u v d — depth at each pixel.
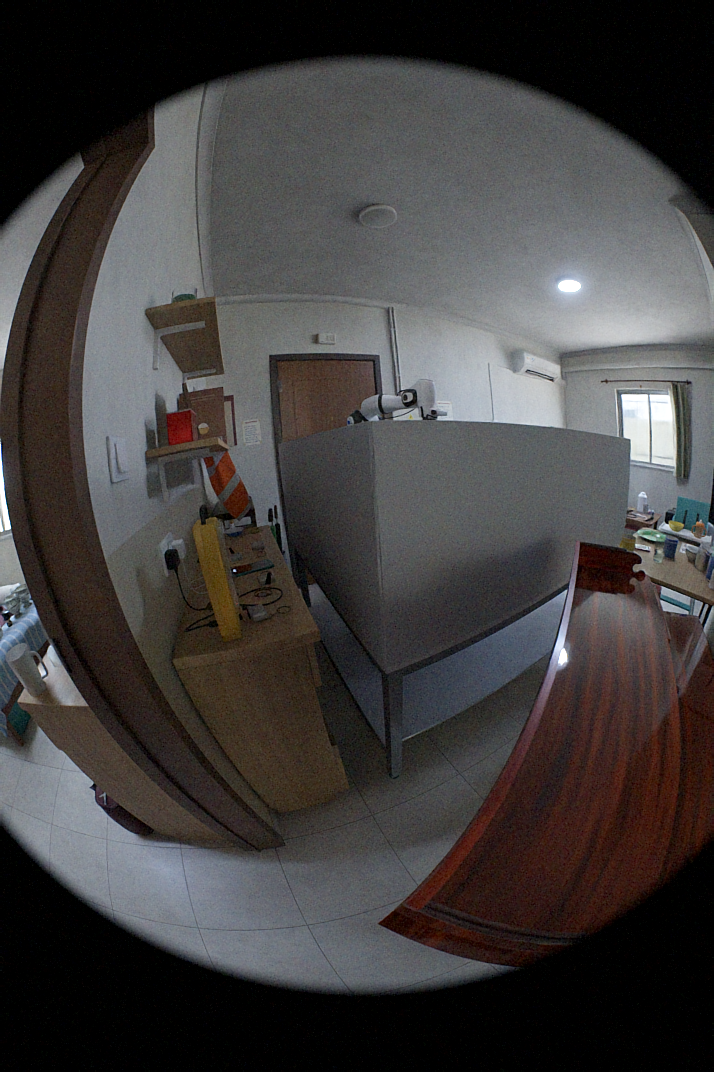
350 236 1.300
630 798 0.127
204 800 0.432
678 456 2.169
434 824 0.682
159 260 0.482
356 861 0.548
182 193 0.420
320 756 0.734
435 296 2.256
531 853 0.124
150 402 0.634
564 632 0.380
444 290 2.115
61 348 0.198
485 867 0.126
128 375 0.455
